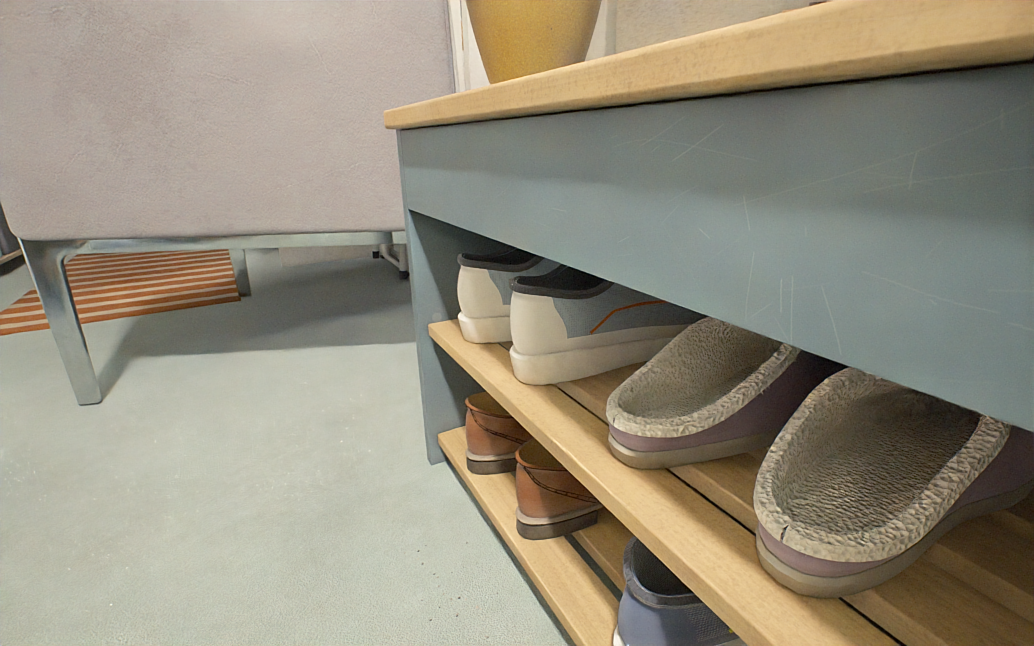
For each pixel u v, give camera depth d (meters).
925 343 0.139
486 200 0.378
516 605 0.481
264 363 1.024
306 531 0.576
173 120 0.718
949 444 0.340
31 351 1.096
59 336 0.816
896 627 0.238
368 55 0.720
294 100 0.728
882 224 0.144
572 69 0.239
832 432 0.326
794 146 0.162
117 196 0.743
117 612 0.478
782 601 0.242
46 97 0.690
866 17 0.128
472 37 1.417
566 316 0.443
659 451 0.335
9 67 0.674
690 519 0.296
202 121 0.723
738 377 0.440
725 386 0.423
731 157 0.184
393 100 0.745
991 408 0.129
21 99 0.688
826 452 0.329
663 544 0.280
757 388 0.330
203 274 1.742
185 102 0.712
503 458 0.587
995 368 0.127
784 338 0.178
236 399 0.879
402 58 0.728
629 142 0.230
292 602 0.486
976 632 0.226
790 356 0.341
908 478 0.305
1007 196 0.119
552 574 0.455
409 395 0.887
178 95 0.708
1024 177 0.116
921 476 0.307
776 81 0.154
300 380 0.948
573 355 0.455
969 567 0.264
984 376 0.129
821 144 0.155
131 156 0.727
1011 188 0.118
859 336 0.155
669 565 0.279
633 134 0.226
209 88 0.710
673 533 0.285
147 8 0.671
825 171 0.155
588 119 0.253
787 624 0.231
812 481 0.302
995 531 0.284
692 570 0.262
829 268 0.159
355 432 0.774
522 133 0.313
